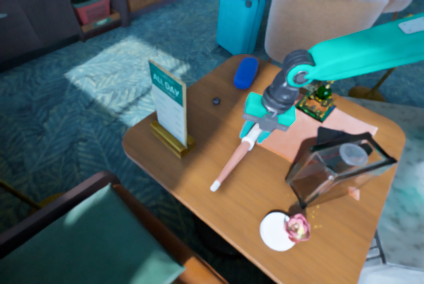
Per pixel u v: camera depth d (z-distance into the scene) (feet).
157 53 6.990
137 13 8.278
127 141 1.922
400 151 2.025
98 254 1.866
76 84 5.915
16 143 4.703
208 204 1.624
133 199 2.637
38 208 3.298
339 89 6.414
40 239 1.969
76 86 5.868
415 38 1.084
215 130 2.052
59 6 6.062
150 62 1.438
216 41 7.222
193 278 2.170
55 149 4.668
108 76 6.186
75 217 2.092
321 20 4.478
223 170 1.658
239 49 6.546
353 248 1.497
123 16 7.530
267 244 1.477
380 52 1.141
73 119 5.185
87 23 6.988
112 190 2.427
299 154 1.938
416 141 2.402
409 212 1.907
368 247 1.506
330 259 1.448
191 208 1.606
